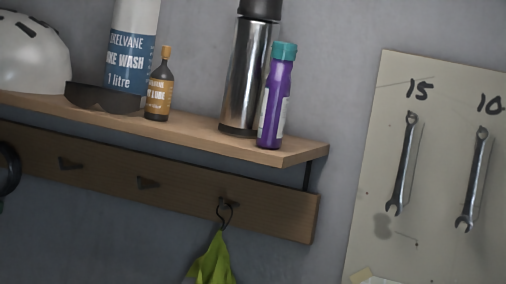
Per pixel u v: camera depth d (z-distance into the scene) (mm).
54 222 2492
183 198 2368
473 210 2164
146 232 2422
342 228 2283
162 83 2188
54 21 2457
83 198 2465
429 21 2197
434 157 2181
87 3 2428
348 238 2248
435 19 2194
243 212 2328
